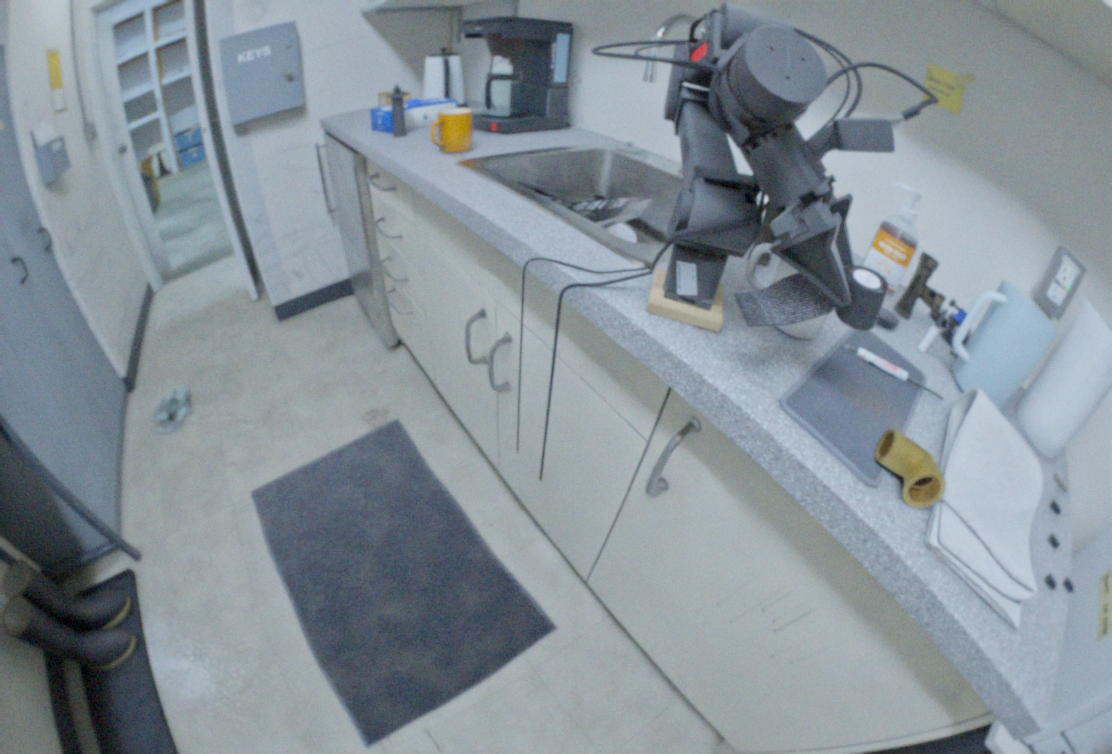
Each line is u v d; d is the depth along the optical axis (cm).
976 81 30.0
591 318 49.0
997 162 34.4
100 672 62.6
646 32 80.3
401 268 121.8
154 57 310.8
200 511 112.5
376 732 76.9
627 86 94.2
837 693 37.9
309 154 145.5
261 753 65.8
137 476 116.3
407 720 80.4
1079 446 31.9
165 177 443.5
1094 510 27.8
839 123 21.5
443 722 81.6
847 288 28.2
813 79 19.2
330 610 98.1
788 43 18.8
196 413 141.4
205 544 104.8
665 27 55.1
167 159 454.0
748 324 32.3
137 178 173.4
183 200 340.0
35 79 46.1
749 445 36.1
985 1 17.6
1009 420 36.6
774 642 46.7
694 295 42.3
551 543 119.3
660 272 48.2
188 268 226.4
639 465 60.5
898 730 28.8
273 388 154.4
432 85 118.7
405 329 146.0
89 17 68.5
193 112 450.2
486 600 105.5
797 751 47.8
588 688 90.1
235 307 193.3
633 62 88.5
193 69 105.4
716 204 33.8
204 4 110.1
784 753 51.1
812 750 44.3
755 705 54.8
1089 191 19.2
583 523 83.9
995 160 34.5
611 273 49.9
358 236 141.2
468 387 110.4
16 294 61.0
